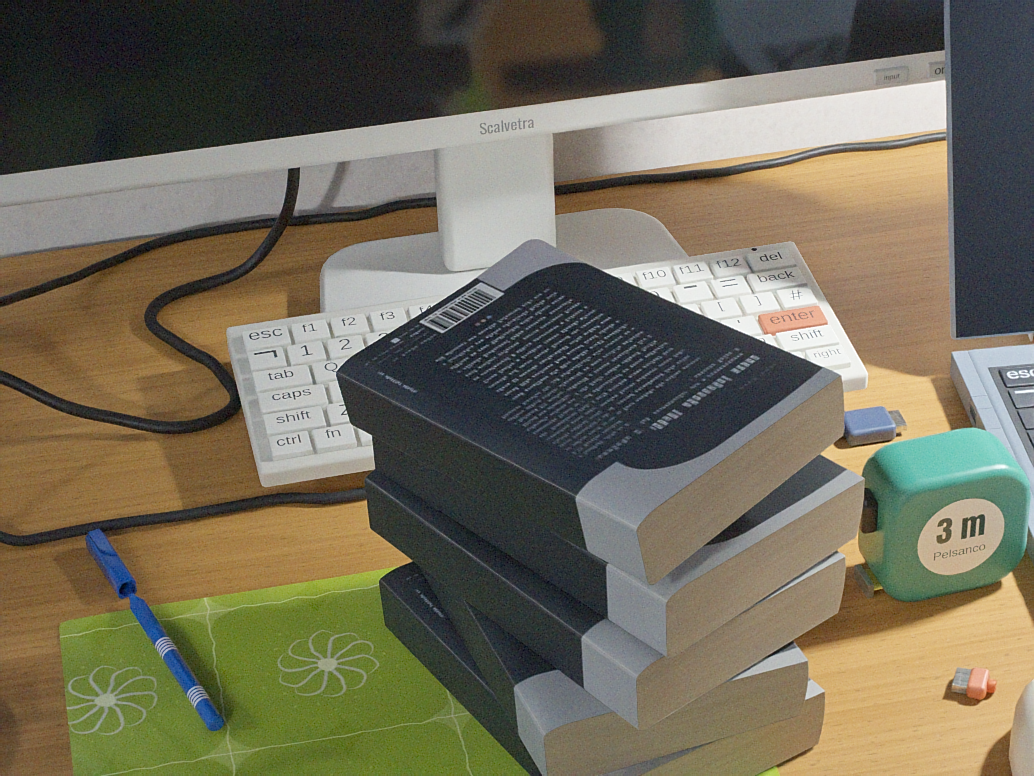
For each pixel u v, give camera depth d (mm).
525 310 1009
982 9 1193
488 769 1027
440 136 1235
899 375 1252
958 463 1079
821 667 1074
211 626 1109
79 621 1115
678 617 929
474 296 1022
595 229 1351
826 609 999
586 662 957
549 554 964
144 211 1406
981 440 1093
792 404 933
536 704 966
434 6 1195
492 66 1219
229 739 1048
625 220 1358
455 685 1053
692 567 932
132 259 1370
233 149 1215
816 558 982
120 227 1409
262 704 1066
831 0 1238
